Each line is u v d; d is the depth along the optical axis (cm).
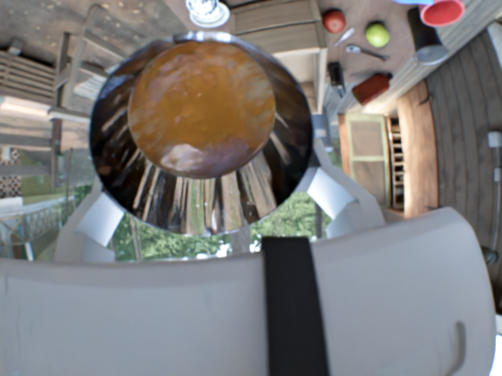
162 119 8.1
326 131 350.4
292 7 36.9
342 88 71.2
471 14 75.4
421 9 26.8
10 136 118.8
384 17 41.1
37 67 99.5
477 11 69.3
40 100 109.8
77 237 5.5
